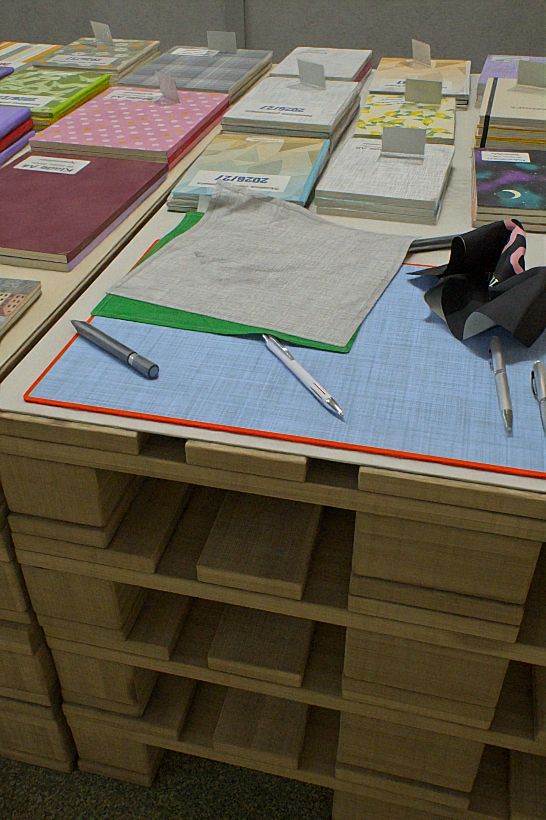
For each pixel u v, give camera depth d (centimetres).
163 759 100.1
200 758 100.2
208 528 76.6
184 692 91.7
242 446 60.8
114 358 70.3
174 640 81.5
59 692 92.0
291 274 82.6
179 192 96.4
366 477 58.9
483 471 57.9
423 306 77.4
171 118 118.8
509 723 75.2
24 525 72.3
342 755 83.6
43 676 86.7
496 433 61.0
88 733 93.4
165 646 80.0
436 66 145.2
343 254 86.4
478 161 103.2
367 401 64.6
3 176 102.0
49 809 95.3
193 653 81.8
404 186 96.3
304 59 145.5
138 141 110.1
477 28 224.6
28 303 77.6
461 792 82.1
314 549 73.5
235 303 77.6
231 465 61.4
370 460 59.0
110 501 70.7
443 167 101.5
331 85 129.2
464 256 75.7
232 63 146.4
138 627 81.9
